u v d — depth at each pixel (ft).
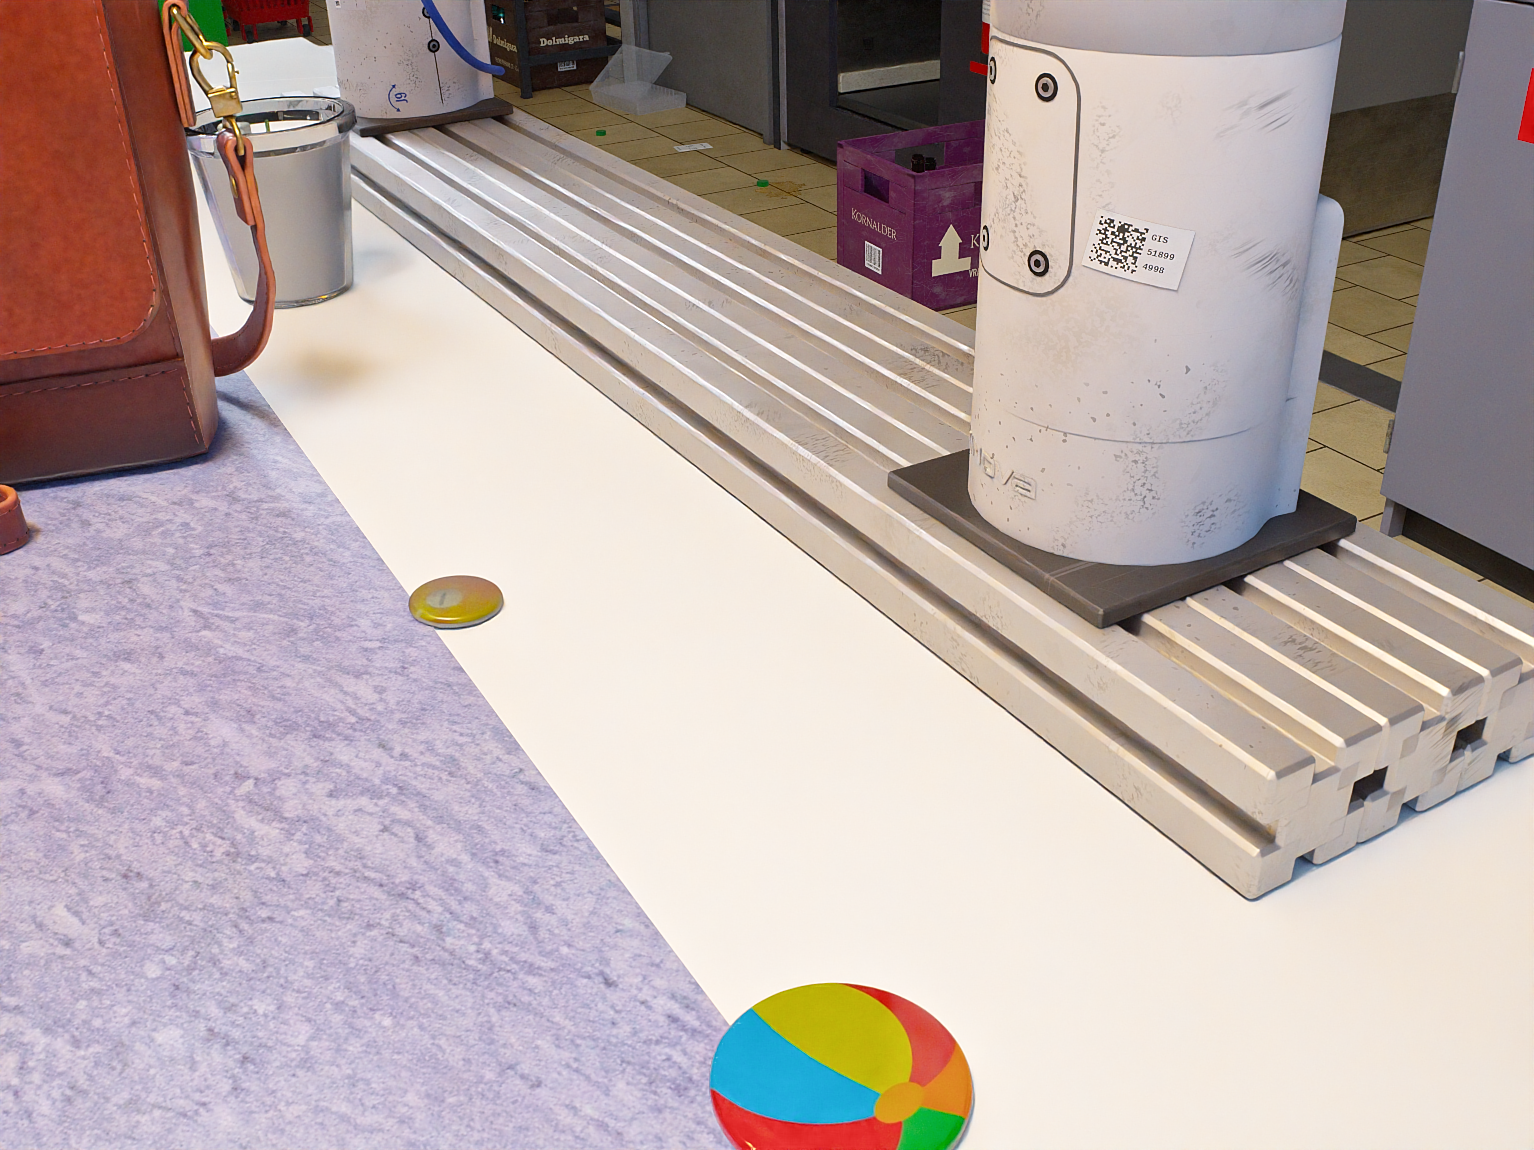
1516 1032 1.076
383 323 2.442
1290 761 1.154
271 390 2.207
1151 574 1.371
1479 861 1.240
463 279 2.579
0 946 1.190
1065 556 1.404
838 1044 1.065
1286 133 1.203
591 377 2.170
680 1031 1.100
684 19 14.729
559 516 1.829
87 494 1.910
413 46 3.013
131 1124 1.032
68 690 1.514
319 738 1.432
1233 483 1.364
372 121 3.060
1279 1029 1.088
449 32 2.803
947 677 1.503
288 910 1.222
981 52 9.695
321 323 2.451
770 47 13.240
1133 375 1.292
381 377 2.238
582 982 1.145
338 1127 1.028
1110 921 1.193
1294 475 1.446
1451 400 6.344
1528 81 5.623
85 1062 1.082
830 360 1.896
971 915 1.204
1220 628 1.324
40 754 1.419
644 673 1.524
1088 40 1.176
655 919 1.210
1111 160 1.210
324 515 1.839
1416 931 1.171
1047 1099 1.040
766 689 1.493
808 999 1.107
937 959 1.163
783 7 12.791
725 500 1.855
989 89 1.308
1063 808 1.319
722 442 1.876
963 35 10.705
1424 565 1.410
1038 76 1.220
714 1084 1.036
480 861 1.271
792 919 1.206
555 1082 1.060
